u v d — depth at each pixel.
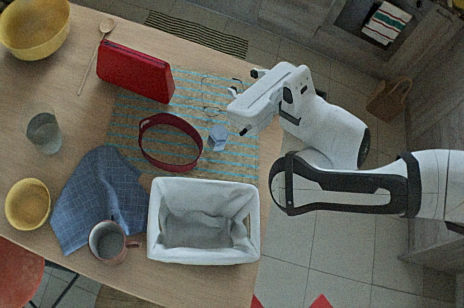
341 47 2.248
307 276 1.683
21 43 0.829
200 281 0.707
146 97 0.867
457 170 0.408
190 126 0.813
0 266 0.800
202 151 0.841
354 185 0.467
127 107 0.840
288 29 2.327
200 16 2.302
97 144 0.780
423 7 1.722
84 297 1.368
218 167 0.833
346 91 2.343
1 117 0.737
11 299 0.772
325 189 0.492
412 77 2.263
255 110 0.603
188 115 0.876
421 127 2.027
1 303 0.758
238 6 2.188
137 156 0.791
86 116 0.804
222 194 0.687
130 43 0.937
